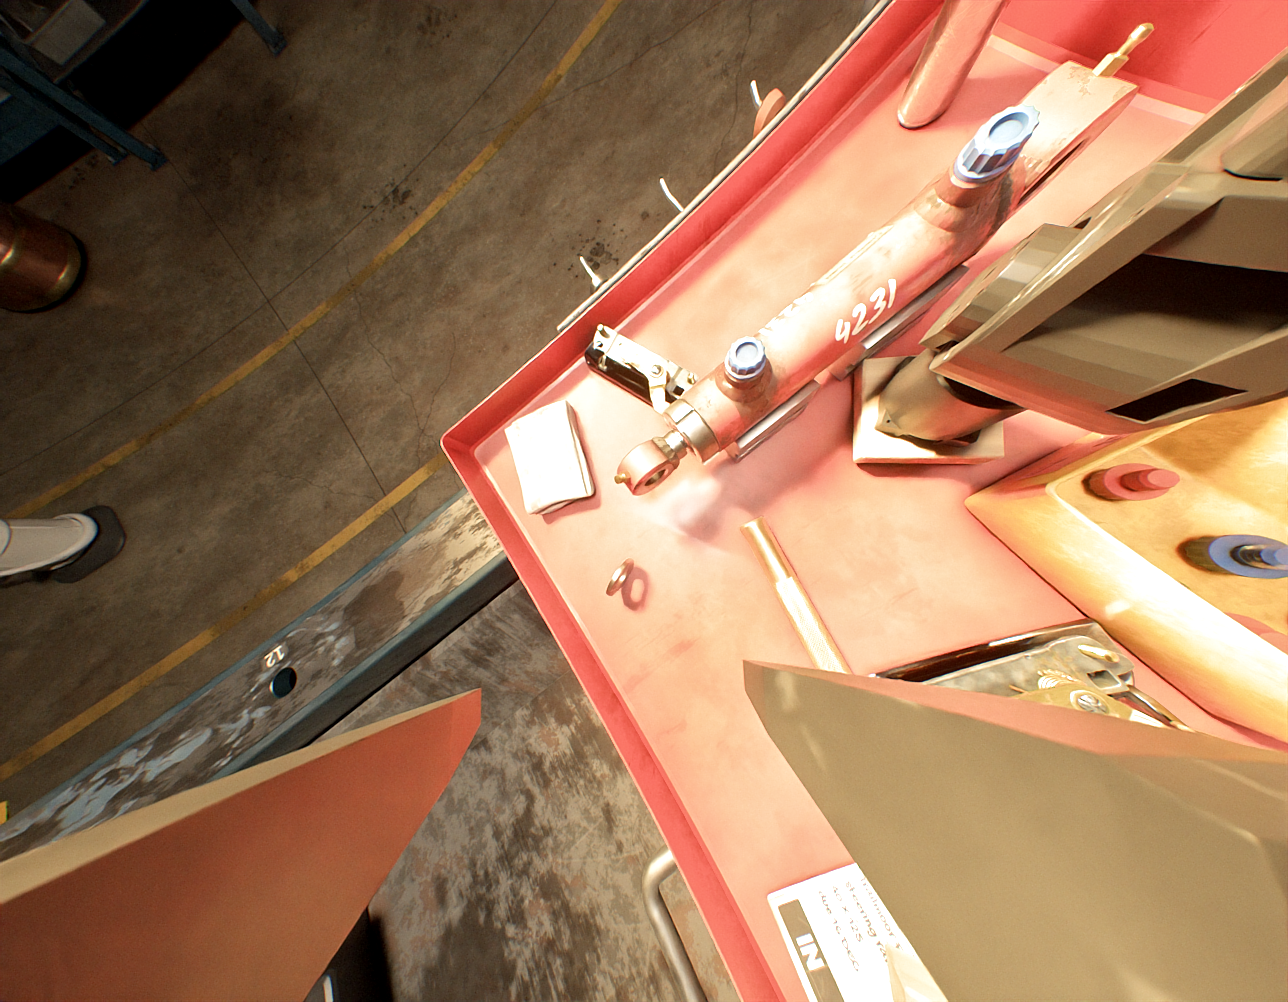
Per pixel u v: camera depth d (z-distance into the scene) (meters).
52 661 1.794
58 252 2.139
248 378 1.889
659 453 0.208
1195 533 0.208
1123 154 0.250
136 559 1.821
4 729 1.767
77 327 2.159
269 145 2.093
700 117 1.516
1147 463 0.216
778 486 0.262
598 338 0.293
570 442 0.286
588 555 0.288
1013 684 0.198
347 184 1.945
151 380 2.010
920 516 0.238
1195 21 0.235
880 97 0.293
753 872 0.230
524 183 1.691
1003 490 0.203
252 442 1.815
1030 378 0.126
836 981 0.212
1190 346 0.106
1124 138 0.252
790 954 0.218
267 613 1.620
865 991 0.209
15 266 2.068
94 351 2.111
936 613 0.228
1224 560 0.197
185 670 1.652
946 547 0.232
